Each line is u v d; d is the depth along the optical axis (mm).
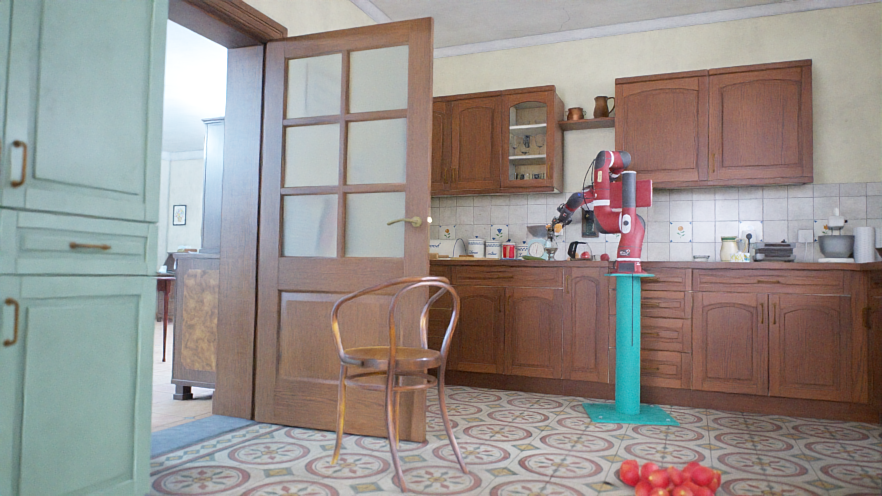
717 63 4311
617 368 3559
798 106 3812
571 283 4051
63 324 1676
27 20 1579
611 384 3989
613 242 4527
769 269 3621
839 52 4022
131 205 1878
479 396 4025
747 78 3923
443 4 4277
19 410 1572
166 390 4008
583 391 4056
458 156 4682
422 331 2766
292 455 2643
